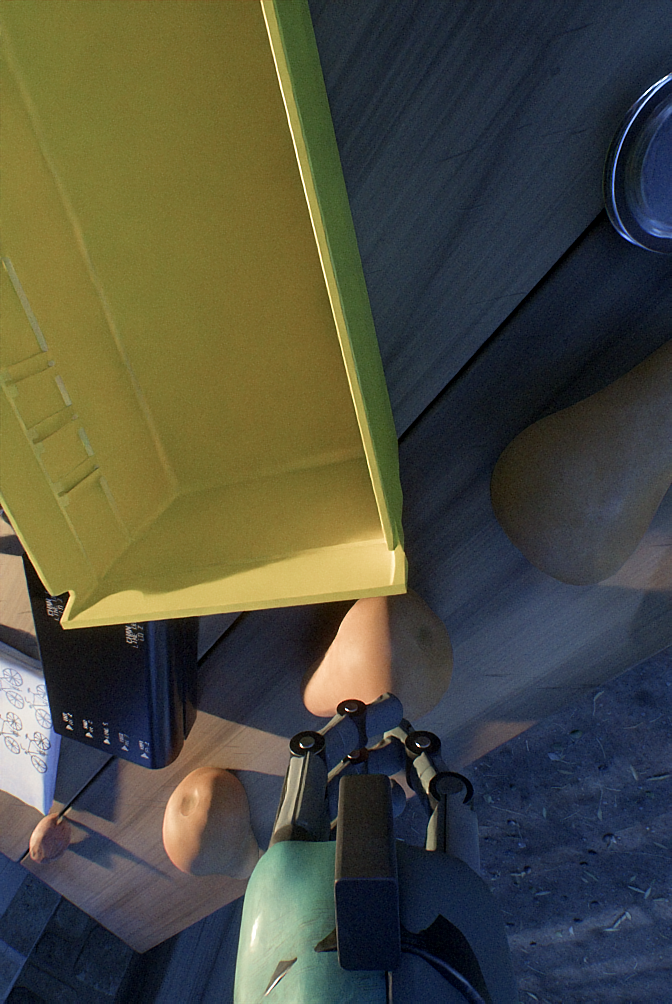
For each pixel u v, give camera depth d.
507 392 0.249
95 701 0.344
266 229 0.241
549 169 0.208
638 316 0.223
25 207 0.237
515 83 0.200
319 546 0.218
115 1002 0.762
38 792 0.483
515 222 0.219
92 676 0.333
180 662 0.337
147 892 0.556
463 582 0.299
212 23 0.213
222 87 0.221
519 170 0.211
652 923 1.604
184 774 0.446
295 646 0.351
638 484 0.198
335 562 0.207
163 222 0.251
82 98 0.236
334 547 0.214
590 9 0.186
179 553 0.252
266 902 0.138
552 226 0.216
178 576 0.237
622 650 0.293
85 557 0.251
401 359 0.254
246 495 0.281
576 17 0.188
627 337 0.227
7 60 0.235
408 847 0.144
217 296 0.260
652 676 1.233
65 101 0.238
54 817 0.523
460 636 0.315
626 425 0.200
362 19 0.203
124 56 0.225
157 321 0.273
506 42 0.195
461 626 0.312
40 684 0.410
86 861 0.560
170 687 0.333
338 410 0.270
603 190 0.206
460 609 0.307
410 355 0.252
